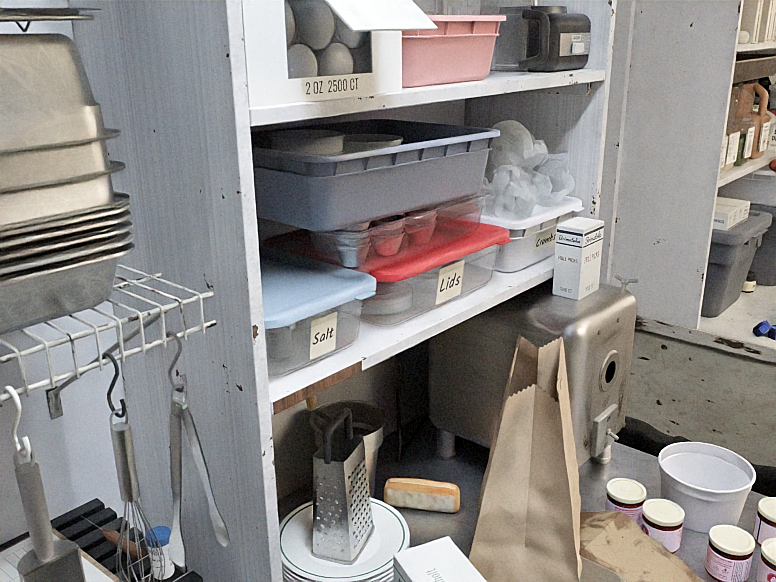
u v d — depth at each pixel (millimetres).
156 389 1120
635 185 2420
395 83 1031
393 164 1092
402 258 1211
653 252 2438
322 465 1179
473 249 1265
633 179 2419
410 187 1142
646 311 2509
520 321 1405
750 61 2310
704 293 2464
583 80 1409
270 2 843
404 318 1233
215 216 903
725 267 2391
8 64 670
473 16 1124
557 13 1378
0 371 1039
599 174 1541
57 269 721
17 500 1099
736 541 1271
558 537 955
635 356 2592
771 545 1260
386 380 1722
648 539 1326
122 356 781
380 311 1264
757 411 2360
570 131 1552
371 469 1481
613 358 1457
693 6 2163
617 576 1159
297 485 1565
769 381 2311
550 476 934
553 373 1082
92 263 764
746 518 1449
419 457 1668
